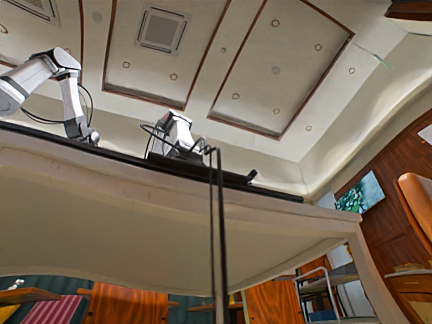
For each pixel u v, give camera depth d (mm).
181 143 533
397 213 2616
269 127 4842
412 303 1994
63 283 1877
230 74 3893
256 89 4137
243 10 2867
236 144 4972
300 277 1748
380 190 2891
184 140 574
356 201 3328
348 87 3854
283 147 5084
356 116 3850
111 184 309
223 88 4109
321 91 3963
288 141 4947
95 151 337
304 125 4607
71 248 609
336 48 3408
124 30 3103
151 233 472
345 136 4080
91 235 504
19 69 455
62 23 2894
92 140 742
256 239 511
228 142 4921
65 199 373
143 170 339
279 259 663
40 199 375
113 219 426
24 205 394
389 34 3034
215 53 3425
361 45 3179
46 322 1551
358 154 3608
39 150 272
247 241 517
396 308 358
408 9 2513
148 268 717
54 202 383
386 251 2623
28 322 1538
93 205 386
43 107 3473
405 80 2901
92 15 2721
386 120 3026
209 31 3267
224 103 4361
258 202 394
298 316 1212
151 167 371
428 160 2417
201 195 360
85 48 3094
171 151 514
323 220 448
